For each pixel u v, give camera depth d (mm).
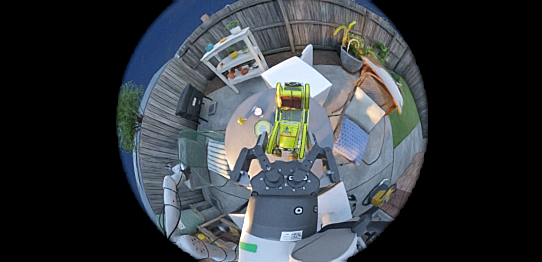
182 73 1151
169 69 707
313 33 1043
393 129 516
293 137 158
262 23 902
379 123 736
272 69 726
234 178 94
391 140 500
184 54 906
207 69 1744
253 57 907
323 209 274
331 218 188
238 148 532
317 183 79
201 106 1911
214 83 2008
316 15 569
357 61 720
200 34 671
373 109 364
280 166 109
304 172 88
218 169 741
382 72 269
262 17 760
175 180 182
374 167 592
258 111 548
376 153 650
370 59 343
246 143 526
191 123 1595
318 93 565
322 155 120
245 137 538
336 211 233
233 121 593
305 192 74
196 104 1344
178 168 267
